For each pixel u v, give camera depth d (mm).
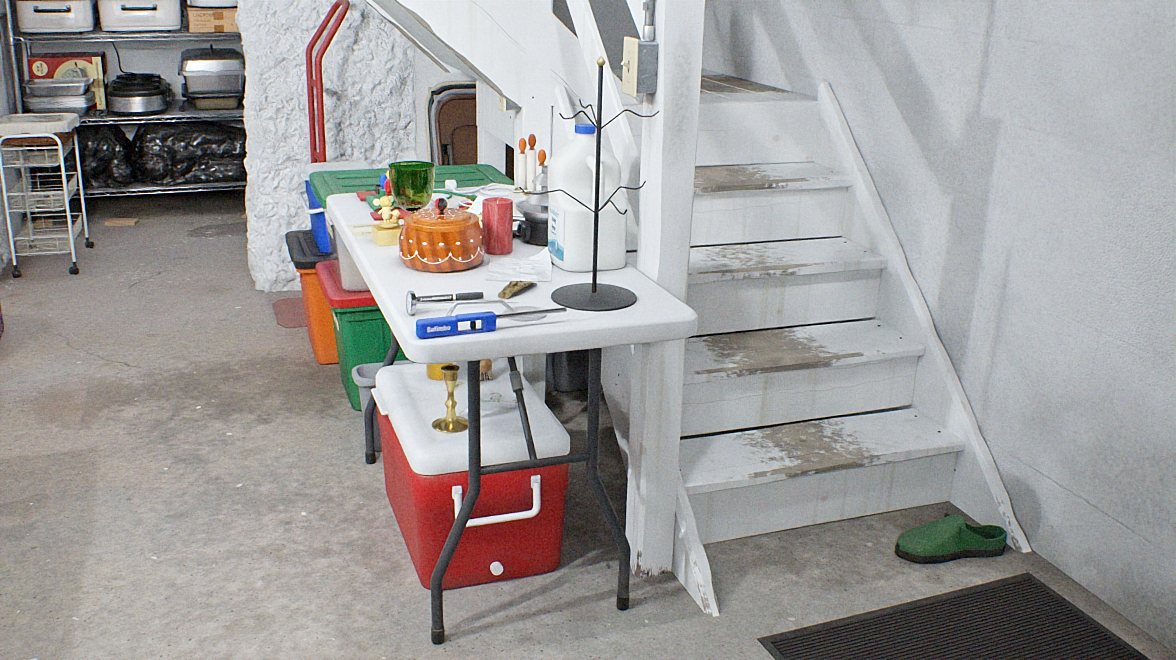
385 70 4358
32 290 4451
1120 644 2313
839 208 3284
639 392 2423
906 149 3046
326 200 3093
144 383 3555
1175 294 2221
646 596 2469
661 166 2222
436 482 2352
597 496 2297
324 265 3497
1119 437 2399
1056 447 2589
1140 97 2260
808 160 3420
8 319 4106
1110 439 2425
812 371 2902
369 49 4317
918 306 3008
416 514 2402
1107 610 2446
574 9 2702
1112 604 2455
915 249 3050
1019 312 2674
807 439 2837
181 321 4139
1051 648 2298
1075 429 2525
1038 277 2601
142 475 2946
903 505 2878
